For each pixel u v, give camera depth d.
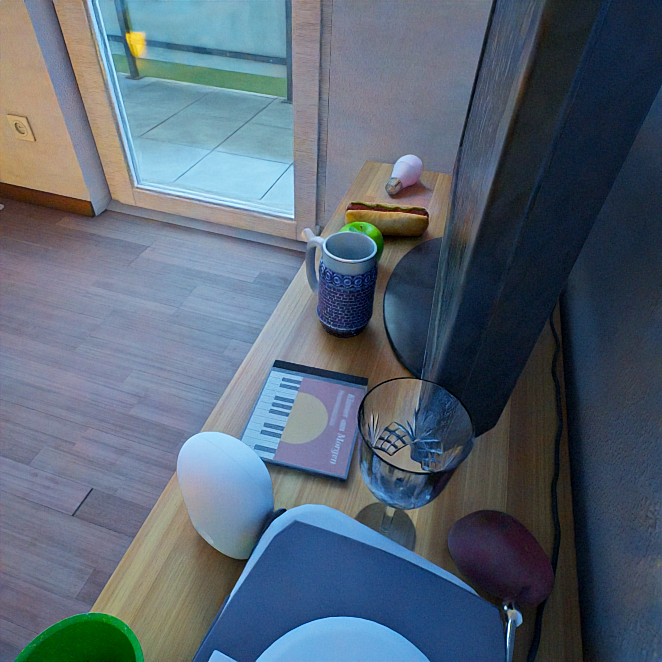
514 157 0.242
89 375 1.233
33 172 1.743
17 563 0.896
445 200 0.957
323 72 1.309
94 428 1.118
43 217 1.770
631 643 0.360
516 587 0.383
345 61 1.181
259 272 1.583
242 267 1.599
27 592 0.861
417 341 0.638
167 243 1.682
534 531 0.471
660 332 0.433
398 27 1.099
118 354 1.290
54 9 1.422
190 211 1.746
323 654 0.280
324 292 0.610
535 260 0.300
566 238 0.304
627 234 0.570
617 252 0.588
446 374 0.358
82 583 0.876
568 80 0.214
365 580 0.321
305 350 0.637
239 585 0.331
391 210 0.832
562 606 0.423
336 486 0.497
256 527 0.387
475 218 0.301
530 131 0.232
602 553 0.439
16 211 1.793
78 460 1.056
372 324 0.680
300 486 0.495
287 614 0.304
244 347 1.329
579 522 0.505
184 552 0.442
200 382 1.232
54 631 0.304
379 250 0.736
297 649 0.282
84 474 1.032
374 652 0.282
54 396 1.180
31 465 1.042
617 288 0.560
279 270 1.595
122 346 1.312
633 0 0.202
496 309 0.313
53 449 1.073
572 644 0.402
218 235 1.733
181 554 0.441
